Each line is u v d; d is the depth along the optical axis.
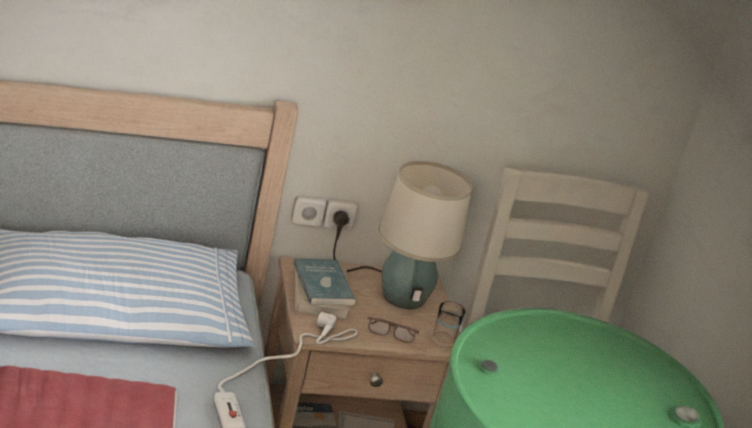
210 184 3.047
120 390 2.633
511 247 3.331
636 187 3.136
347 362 3.011
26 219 3.051
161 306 2.798
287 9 2.848
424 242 2.975
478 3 2.883
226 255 3.081
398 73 2.980
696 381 2.526
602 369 2.512
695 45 3.001
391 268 3.102
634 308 3.442
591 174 3.212
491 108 3.064
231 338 2.819
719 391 2.935
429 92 3.020
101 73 2.898
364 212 3.217
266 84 2.963
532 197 3.106
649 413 2.412
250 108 2.951
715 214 3.013
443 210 2.932
